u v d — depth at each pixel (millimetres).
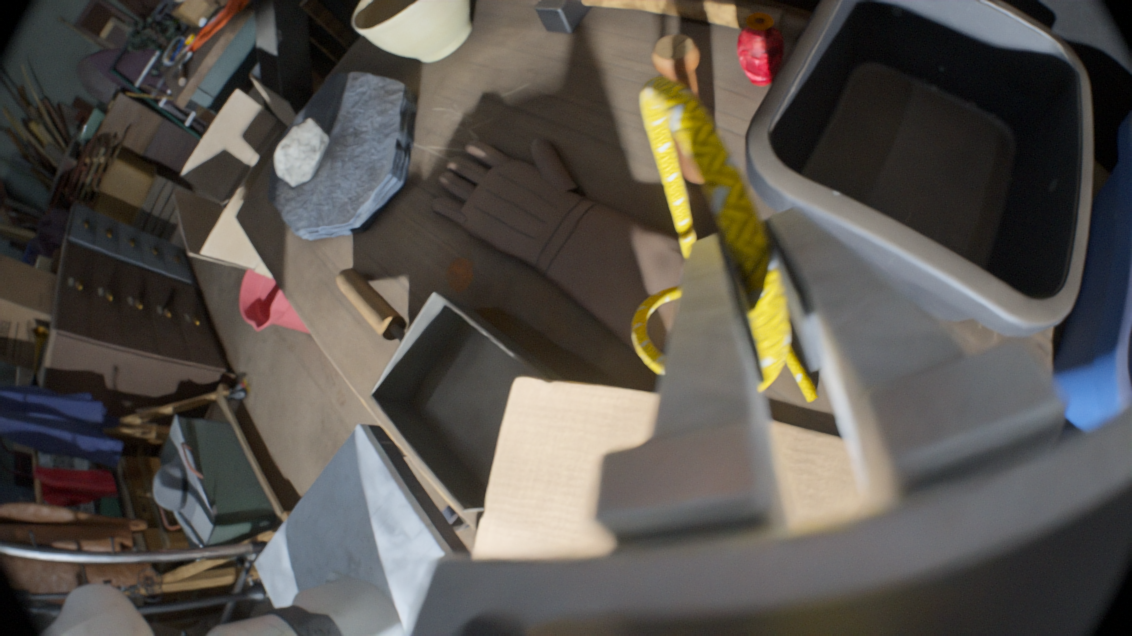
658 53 229
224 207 982
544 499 297
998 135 253
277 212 588
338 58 1313
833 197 202
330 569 510
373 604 447
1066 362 183
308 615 375
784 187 213
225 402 1591
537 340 366
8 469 2218
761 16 290
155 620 1159
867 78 311
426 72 536
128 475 1265
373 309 394
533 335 369
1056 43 153
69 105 1979
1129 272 117
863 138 302
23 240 1846
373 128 495
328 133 539
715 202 88
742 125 348
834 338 54
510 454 288
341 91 562
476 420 353
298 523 552
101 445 1029
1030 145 217
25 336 957
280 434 1590
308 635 348
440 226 442
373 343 436
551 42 462
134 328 1419
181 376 1557
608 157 389
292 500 1478
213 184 953
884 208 284
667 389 62
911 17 246
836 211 199
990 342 233
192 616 1365
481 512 343
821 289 62
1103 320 135
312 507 548
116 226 1879
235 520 1154
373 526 501
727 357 61
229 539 1160
